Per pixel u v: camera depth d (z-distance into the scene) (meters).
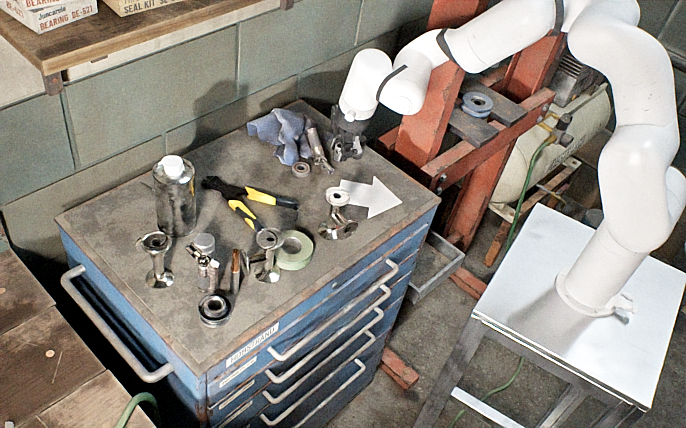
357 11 1.595
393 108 1.196
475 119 1.682
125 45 0.879
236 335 1.083
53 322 1.111
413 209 1.349
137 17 0.899
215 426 1.218
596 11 0.932
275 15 1.385
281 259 1.180
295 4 1.411
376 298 1.476
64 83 1.105
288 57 1.506
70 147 1.194
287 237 1.219
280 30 1.427
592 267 1.163
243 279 1.167
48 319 1.114
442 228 2.656
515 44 1.015
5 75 1.015
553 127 2.225
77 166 1.240
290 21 1.433
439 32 1.131
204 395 1.102
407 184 1.402
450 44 1.082
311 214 1.303
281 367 1.287
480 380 2.169
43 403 1.008
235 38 1.337
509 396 2.139
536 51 1.809
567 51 1.802
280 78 1.537
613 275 1.145
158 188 1.135
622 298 1.201
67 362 1.062
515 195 2.199
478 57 1.055
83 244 1.185
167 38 1.206
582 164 2.773
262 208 1.299
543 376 2.210
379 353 1.803
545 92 1.850
